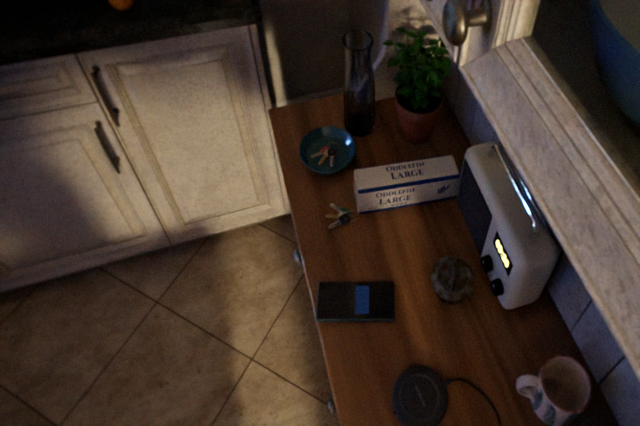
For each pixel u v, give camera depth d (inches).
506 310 34.91
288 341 68.63
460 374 32.00
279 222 80.06
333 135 43.16
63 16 47.52
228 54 54.59
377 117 45.40
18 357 64.82
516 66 13.93
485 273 36.55
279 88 88.79
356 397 30.70
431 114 40.68
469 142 44.36
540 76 13.13
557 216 13.51
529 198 32.62
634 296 11.15
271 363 66.68
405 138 43.63
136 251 69.81
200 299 71.34
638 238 10.64
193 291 71.99
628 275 11.11
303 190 39.86
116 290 71.24
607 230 11.40
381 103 46.54
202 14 49.50
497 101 15.61
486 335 33.70
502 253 32.04
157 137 58.08
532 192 14.25
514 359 32.85
